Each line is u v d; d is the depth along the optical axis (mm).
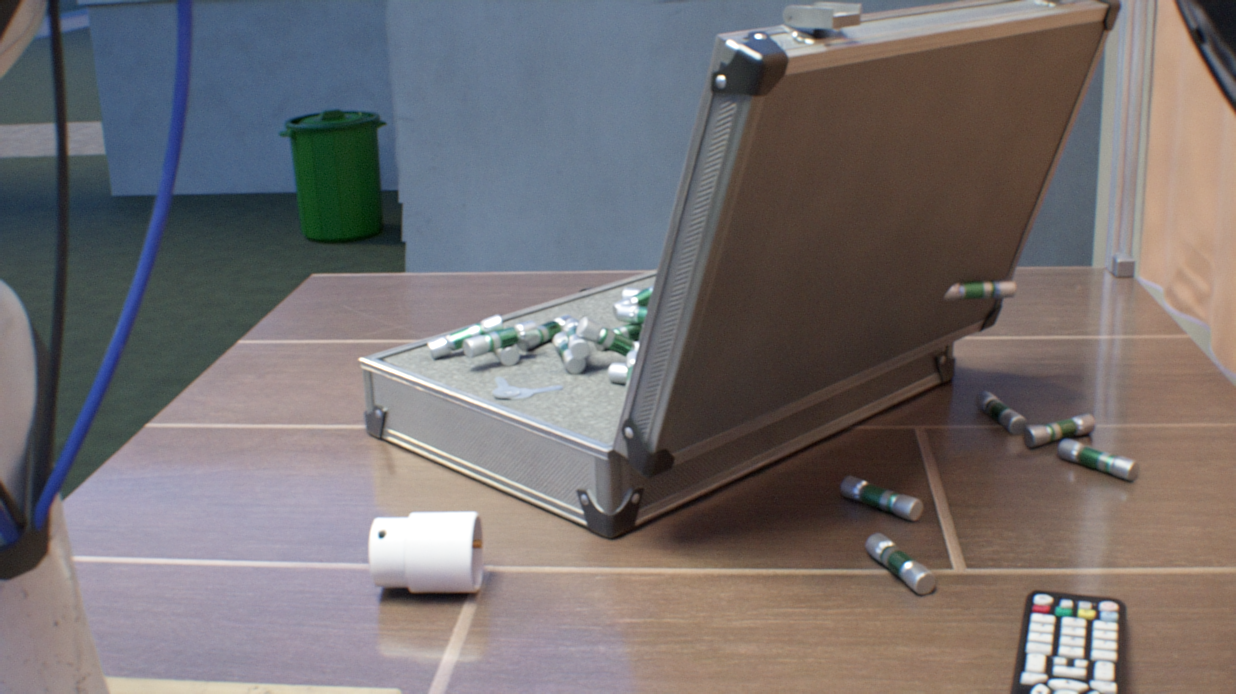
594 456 799
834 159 732
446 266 4008
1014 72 824
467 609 735
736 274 724
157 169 5432
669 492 838
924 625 701
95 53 5310
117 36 5280
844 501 847
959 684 648
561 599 742
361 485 894
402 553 735
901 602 725
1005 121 850
